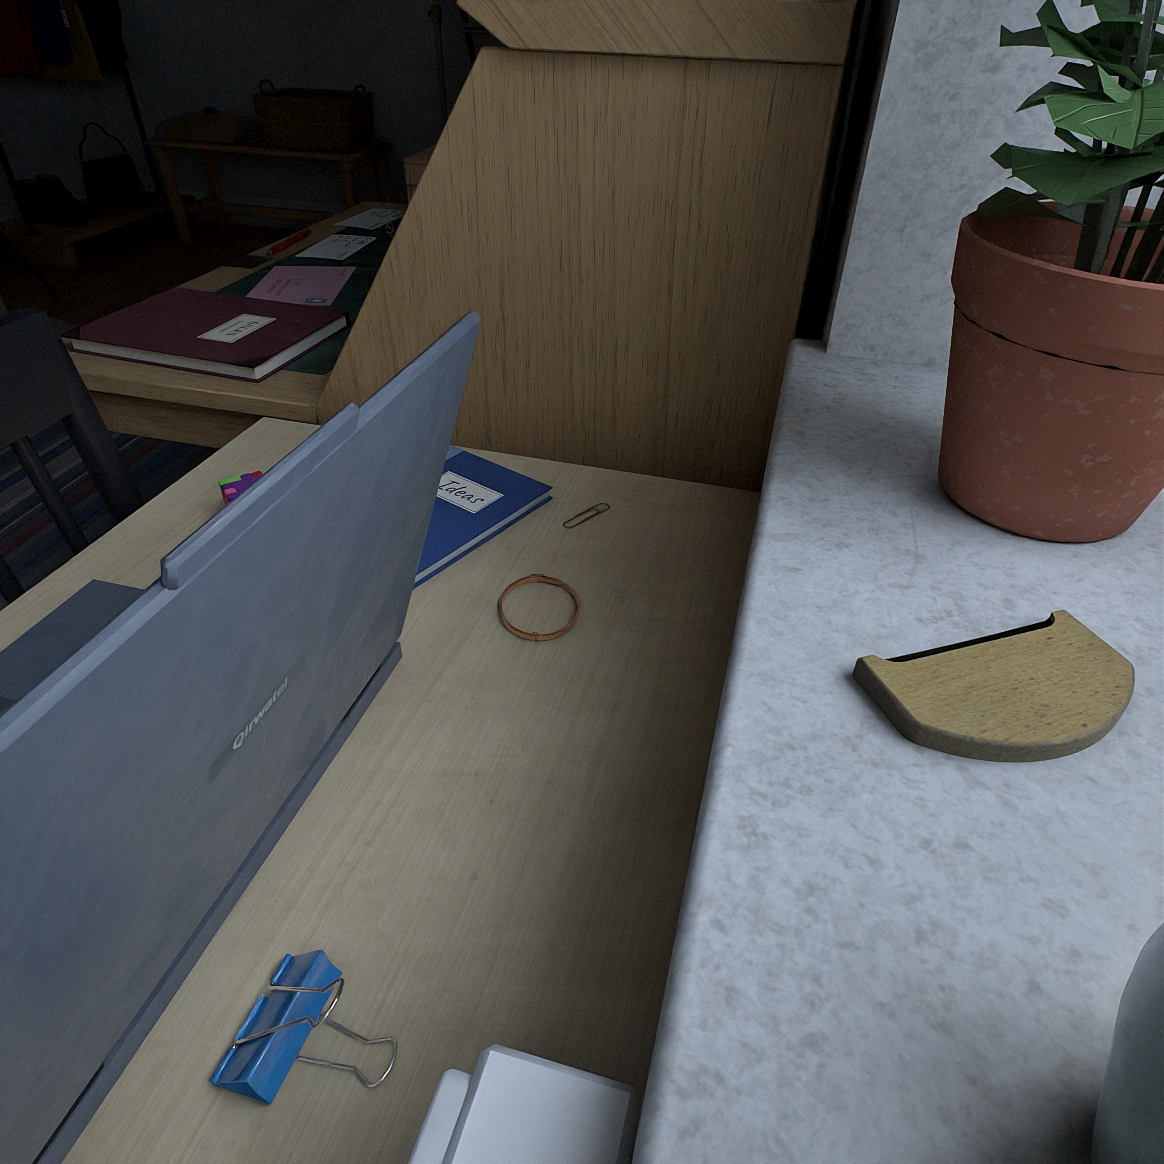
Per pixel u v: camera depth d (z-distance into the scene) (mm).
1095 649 292
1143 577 342
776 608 321
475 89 572
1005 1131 177
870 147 462
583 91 555
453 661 488
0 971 186
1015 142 443
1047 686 276
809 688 285
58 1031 235
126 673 182
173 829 253
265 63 3646
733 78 527
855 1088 183
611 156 575
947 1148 174
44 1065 236
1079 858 232
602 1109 206
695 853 233
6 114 3557
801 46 501
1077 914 218
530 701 463
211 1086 301
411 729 444
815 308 1155
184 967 326
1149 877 228
